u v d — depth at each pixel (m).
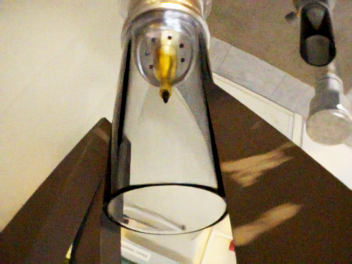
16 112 0.632
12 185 0.757
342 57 0.334
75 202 0.070
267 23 0.344
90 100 1.142
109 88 1.328
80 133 1.178
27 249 0.054
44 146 0.885
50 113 0.827
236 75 1.536
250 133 0.053
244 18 0.351
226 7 0.348
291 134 1.474
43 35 0.597
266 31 0.352
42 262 0.055
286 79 1.440
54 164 1.045
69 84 0.871
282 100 1.541
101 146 0.085
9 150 0.668
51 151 0.962
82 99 1.047
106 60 1.105
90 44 0.882
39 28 0.567
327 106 0.252
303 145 1.457
